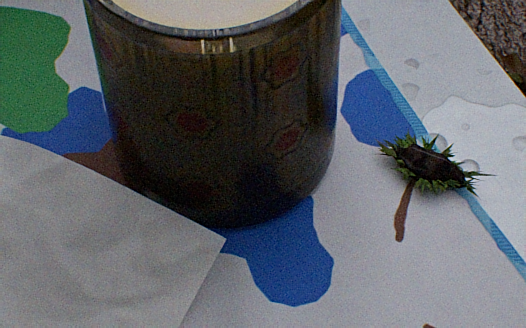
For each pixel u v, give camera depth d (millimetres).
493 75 424
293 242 380
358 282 370
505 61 1475
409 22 441
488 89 420
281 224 385
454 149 404
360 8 446
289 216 387
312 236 382
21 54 434
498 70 425
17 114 416
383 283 370
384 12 445
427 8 446
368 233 382
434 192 391
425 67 427
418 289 368
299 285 370
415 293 367
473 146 404
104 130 411
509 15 1541
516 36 1518
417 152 391
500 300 365
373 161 400
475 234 380
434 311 363
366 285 370
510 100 417
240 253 378
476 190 393
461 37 436
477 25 1531
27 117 415
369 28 440
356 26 441
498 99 417
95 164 402
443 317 362
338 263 375
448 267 373
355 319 362
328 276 372
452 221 384
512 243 380
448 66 427
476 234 380
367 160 400
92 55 433
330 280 371
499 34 1521
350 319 362
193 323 363
